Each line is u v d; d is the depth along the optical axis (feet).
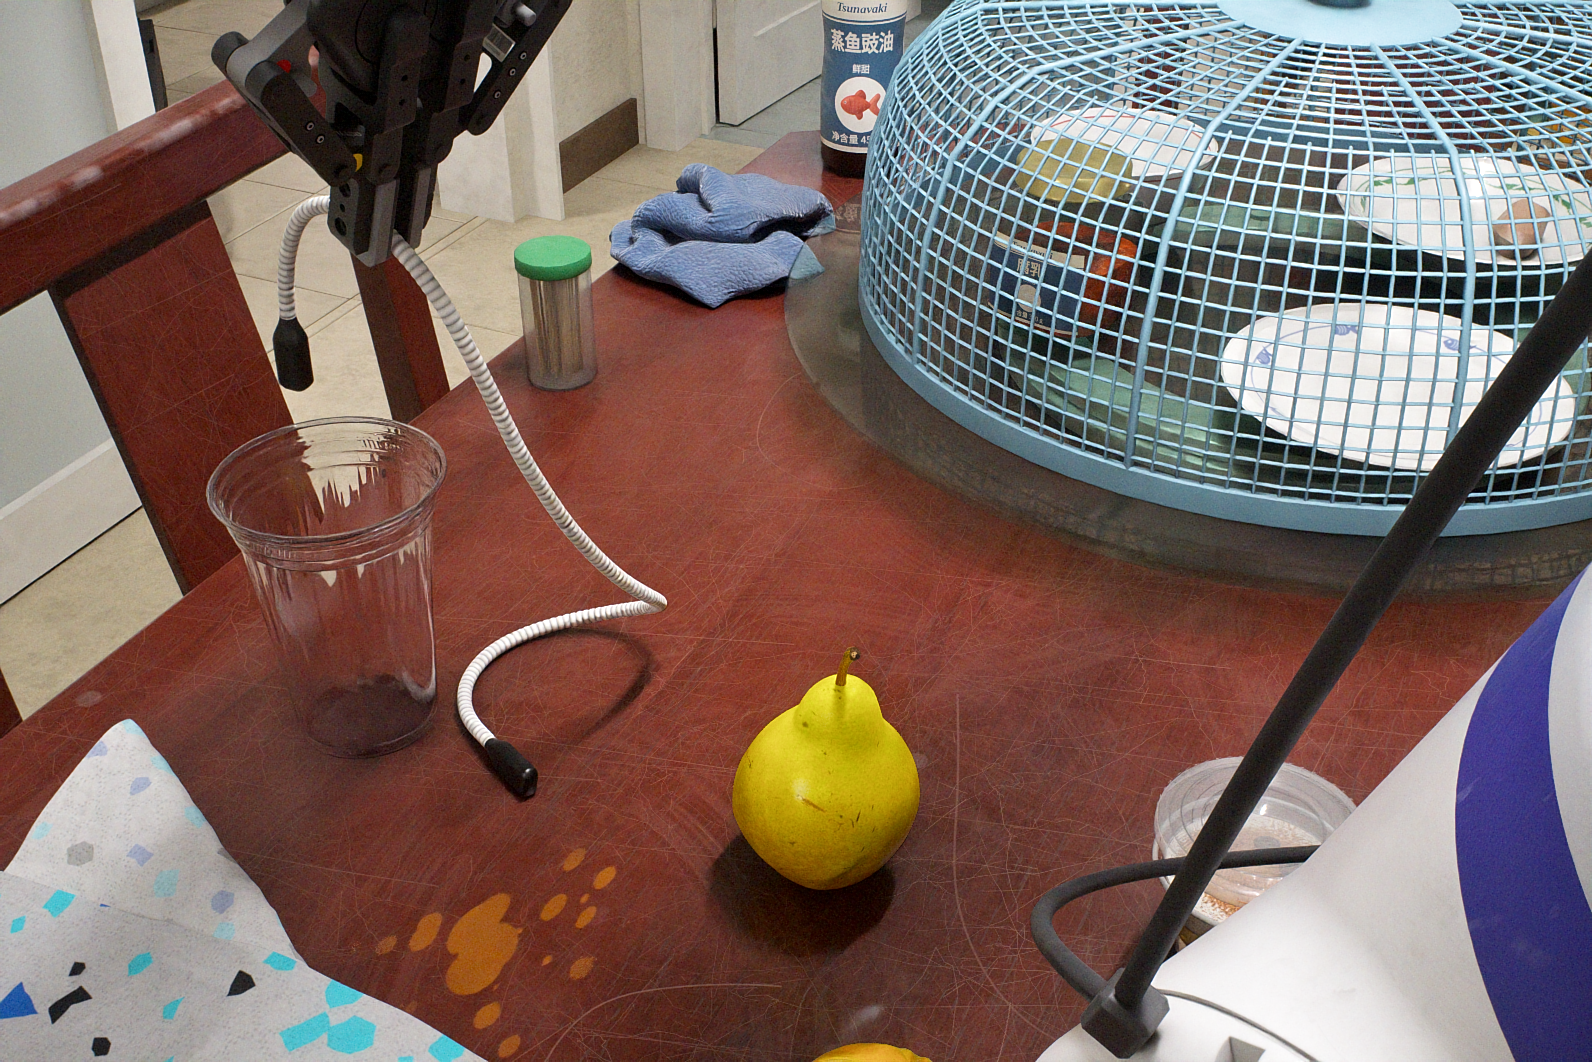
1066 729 2.535
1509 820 0.826
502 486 3.089
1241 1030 0.937
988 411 2.953
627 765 2.473
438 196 10.558
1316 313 3.241
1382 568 0.671
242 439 3.345
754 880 2.284
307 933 2.206
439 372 3.911
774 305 3.679
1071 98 11.936
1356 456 2.816
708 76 11.203
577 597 2.810
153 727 2.542
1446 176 2.589
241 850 2.330
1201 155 2.666
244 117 3.264
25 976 2.134
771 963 2.165
